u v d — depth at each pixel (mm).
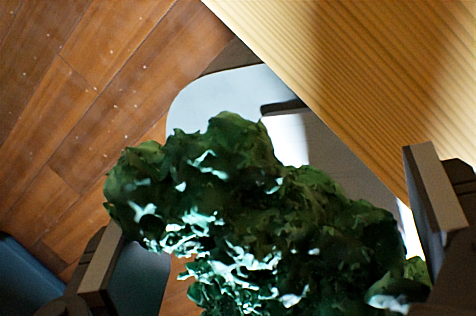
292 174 132
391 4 228
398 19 231
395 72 247
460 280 88
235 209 124
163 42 1043
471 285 87
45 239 1712
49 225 1646
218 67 657
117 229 134
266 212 125
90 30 1101
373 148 277
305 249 126
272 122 634
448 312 77
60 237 1662
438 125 253
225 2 261
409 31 232
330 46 253
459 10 217
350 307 123
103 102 1214
